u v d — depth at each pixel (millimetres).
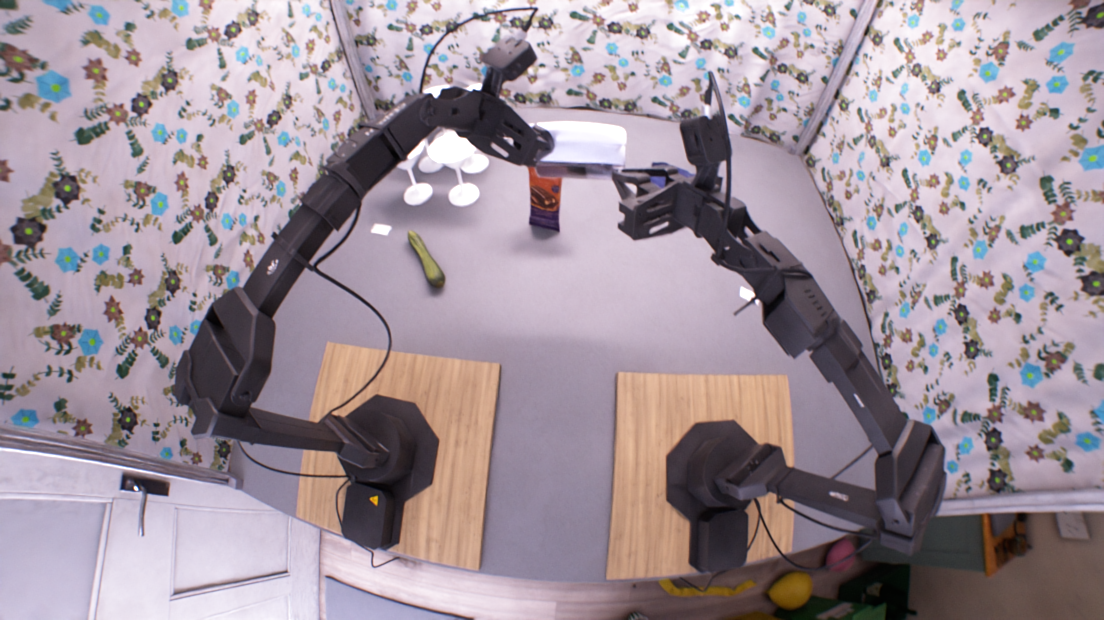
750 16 678
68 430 153
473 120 352
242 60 448
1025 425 194
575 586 1120
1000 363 269
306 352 683
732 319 738
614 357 697
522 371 682
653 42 848
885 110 574
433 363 668
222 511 625
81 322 197
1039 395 176
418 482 552
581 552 521
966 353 369
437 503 544
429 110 290
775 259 280
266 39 497
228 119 478
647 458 589
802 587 878
